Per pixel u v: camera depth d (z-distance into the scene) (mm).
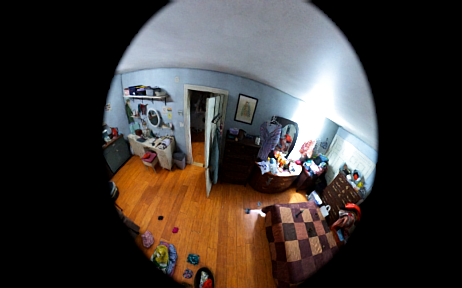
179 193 1725
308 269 536
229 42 389
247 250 1157
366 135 645
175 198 1592
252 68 842
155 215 1109
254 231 1487
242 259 1011
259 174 2136
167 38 300
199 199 1797
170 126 1881
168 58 709
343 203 1281
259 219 1727
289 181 2179
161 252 596
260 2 117
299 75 529
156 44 333
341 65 176
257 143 1825
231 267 873
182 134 2087
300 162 2670
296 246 872
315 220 1232
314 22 107
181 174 2158
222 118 1948
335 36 100
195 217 1446
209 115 1109
